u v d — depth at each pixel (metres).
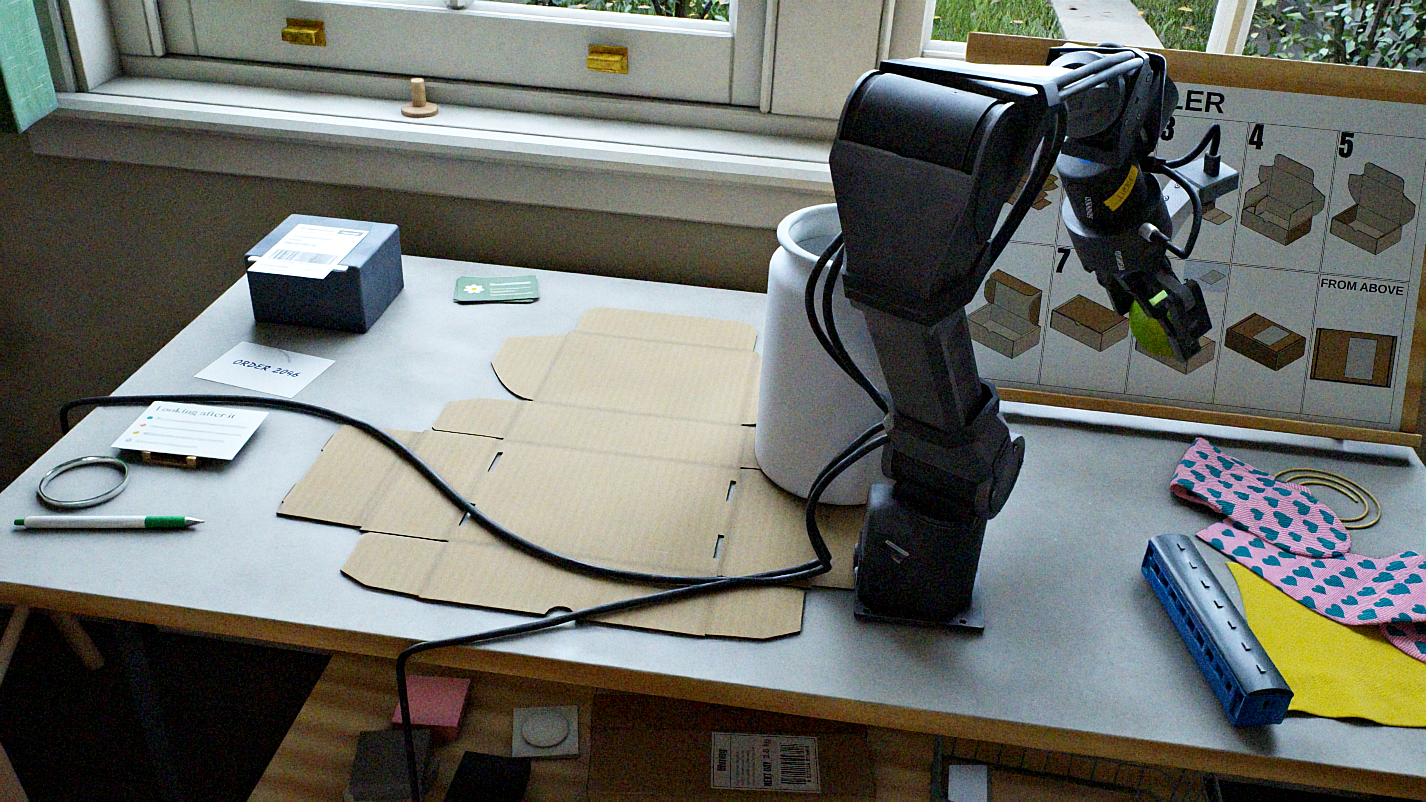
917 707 0.803
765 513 0.975
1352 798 1.723
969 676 0.830
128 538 0.911
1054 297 1.123
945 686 0.821
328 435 1.044
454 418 1.072
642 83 1.442
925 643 0.856
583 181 1.402
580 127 1.422
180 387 1.099
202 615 0.850
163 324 1.609
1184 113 1.104
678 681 0.818
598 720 1.297
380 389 1.113
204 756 1.683
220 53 1.497
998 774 1.429
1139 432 1.117
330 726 1.465
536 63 1.447
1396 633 0.885
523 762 1.398
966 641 0.860
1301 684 0.837
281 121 1.395
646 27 1.409
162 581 0.871
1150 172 0.905
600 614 0.861
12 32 1.277
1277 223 1.100
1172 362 1.115
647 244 1.450
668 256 1.454
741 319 1.271
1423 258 1.089
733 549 0.933
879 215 0.617
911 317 0.639
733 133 1.431
